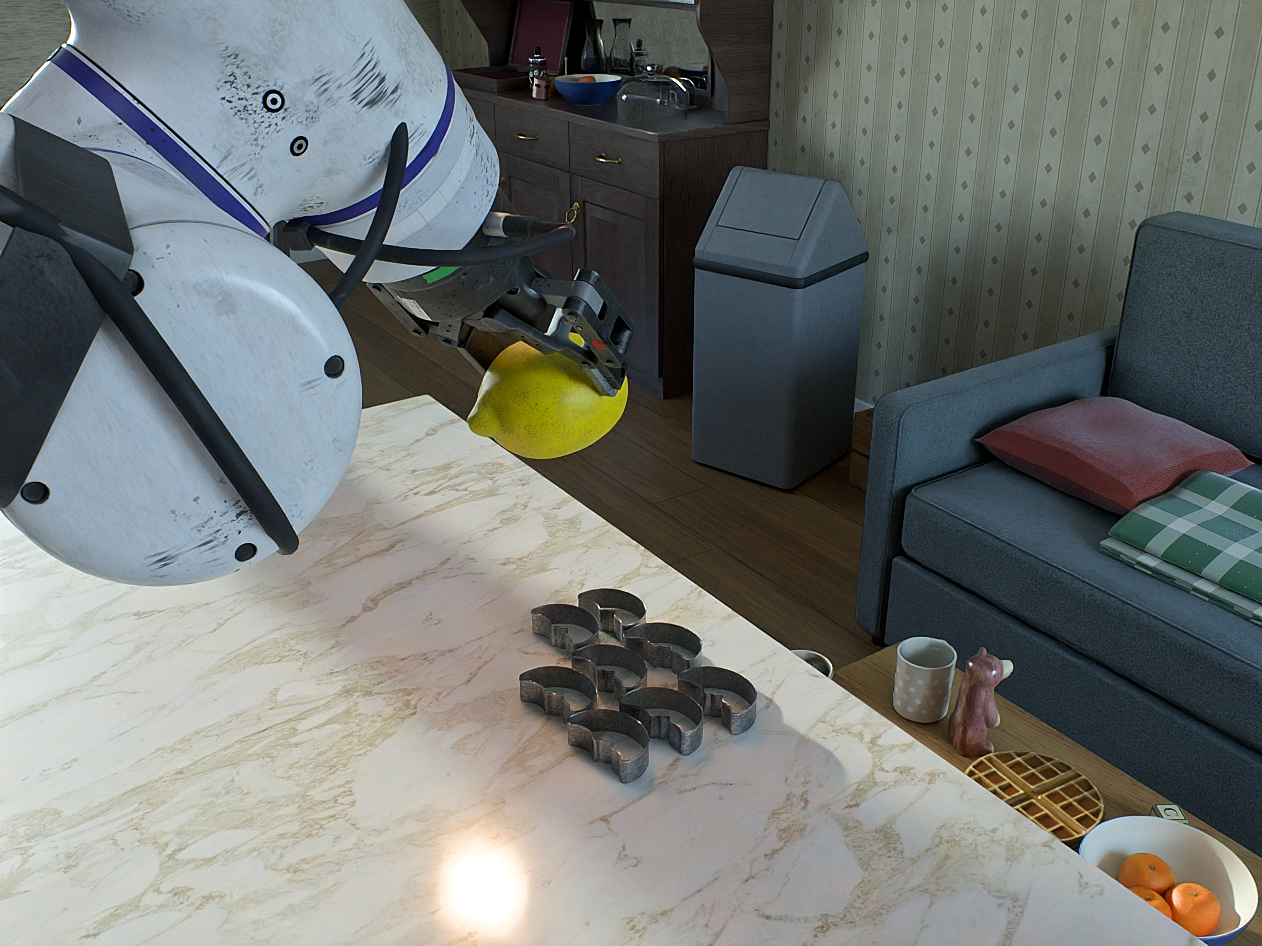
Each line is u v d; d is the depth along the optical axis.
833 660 2.592
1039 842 0.837
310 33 0.418
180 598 1.143
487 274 0.564
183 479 0.302
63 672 1.031
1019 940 0.756
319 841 0.843
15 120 0.296
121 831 0.851
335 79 0.436
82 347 0.273
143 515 0.300
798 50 3.604
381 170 0.474
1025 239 3.086
